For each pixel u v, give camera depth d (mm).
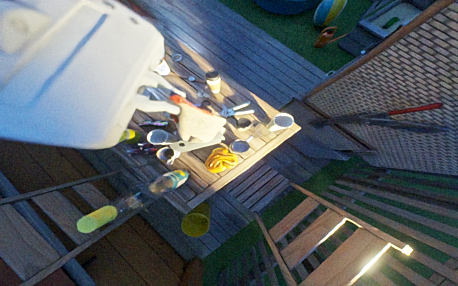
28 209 571
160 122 465
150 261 872
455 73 255
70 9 79
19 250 320
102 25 89
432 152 403
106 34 90
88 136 79
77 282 514
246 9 1472
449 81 268
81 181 553
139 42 104
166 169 457
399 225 597
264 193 711
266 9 1461
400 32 260
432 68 269
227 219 1096
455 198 564
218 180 449
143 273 791
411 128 377
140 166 460
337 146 710
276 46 1390
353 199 867
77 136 75
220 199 1123
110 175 675
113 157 1193
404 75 306
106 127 86
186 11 1478
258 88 1304
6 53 62
